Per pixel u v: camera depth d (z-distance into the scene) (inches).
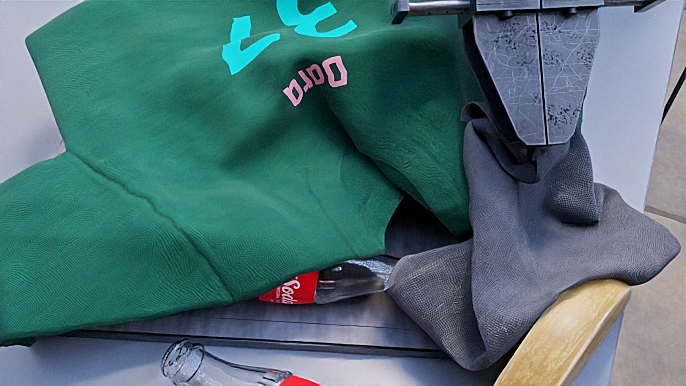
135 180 15.02
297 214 14.98
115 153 15.42
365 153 16.08
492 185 14.27
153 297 14.28
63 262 14.05
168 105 16.45
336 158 16.44
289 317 15.55
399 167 15.51
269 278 14.21
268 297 14.88
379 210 15.78
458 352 13.69
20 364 14.96
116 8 17.83
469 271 14.13
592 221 17.07
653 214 59.29
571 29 14.15
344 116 16.08
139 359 15.11
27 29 23.08
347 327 15.42
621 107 21.19
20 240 14.14
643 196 18.73
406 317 15.63
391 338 15.26
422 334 15.35
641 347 50.56
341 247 14.64
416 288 14.27
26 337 14.69
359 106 15.86
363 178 16.13
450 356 13.70
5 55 22.12
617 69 22.46
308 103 16.61
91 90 16.42
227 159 16.05
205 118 16.45
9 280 13.79
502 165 14.97
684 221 58.96
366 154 16.06
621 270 13.82
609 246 15.03
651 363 49.71
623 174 19.27
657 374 49.14
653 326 51.78
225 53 16.74
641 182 19.08
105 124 15.82
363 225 15.22
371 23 16.51
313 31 17.10
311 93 16.51
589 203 17.03
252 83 16.39
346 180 16.11
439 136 15.26
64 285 13.92
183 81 16.47
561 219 17.47
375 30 16.10
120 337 15.28
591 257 14.37
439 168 15.02
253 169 16.25
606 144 20.07
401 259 15.23
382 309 15.76
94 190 14.97
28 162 18.99
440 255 14.83
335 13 17.25
